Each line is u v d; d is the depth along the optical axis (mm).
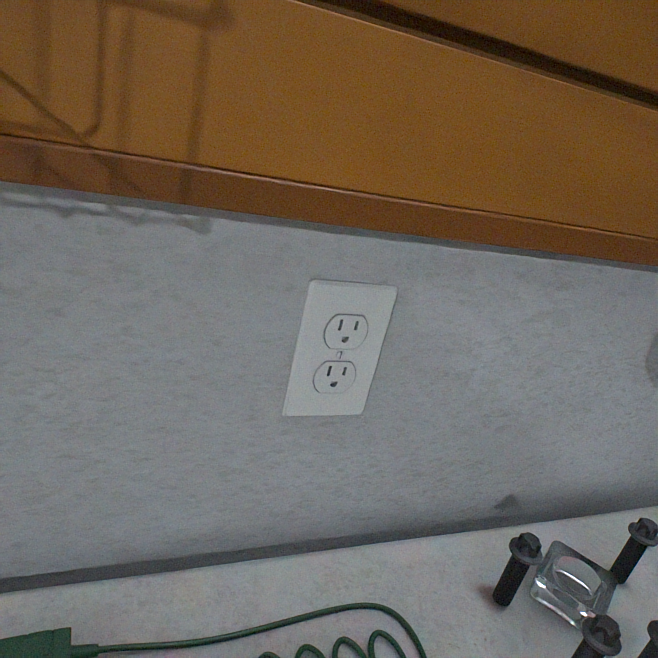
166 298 336
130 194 280
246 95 279
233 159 292
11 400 333
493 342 451
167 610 380
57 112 255
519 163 354
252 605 398
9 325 312
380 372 424
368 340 398
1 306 305
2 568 390
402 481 495
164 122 272
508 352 462
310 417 422
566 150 362
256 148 293
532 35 316
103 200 297
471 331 436
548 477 572
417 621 416
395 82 302
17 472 358
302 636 385
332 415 429
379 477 482
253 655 364
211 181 290
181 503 418
